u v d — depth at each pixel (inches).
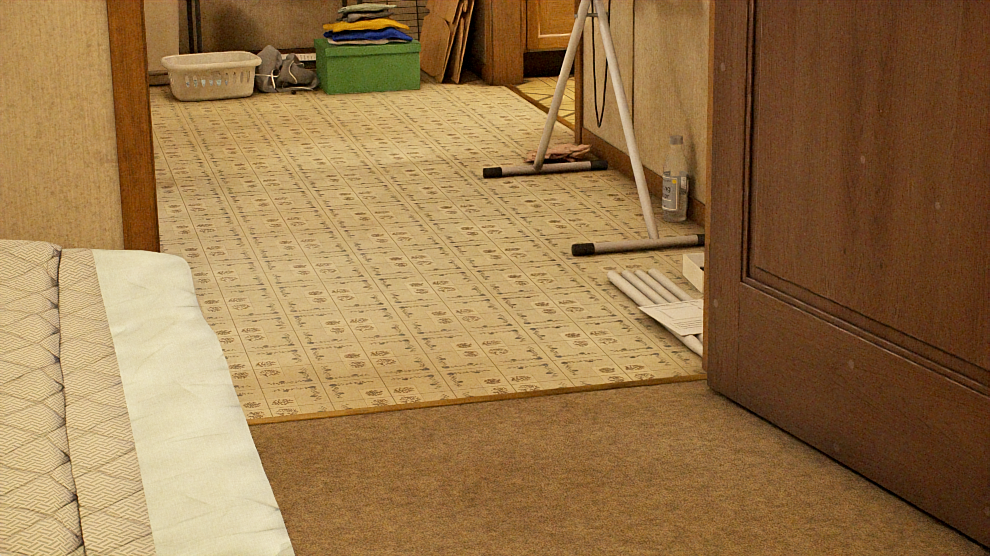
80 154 120.43
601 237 178.28
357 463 122.78
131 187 121.37
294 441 126.83
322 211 189.64
